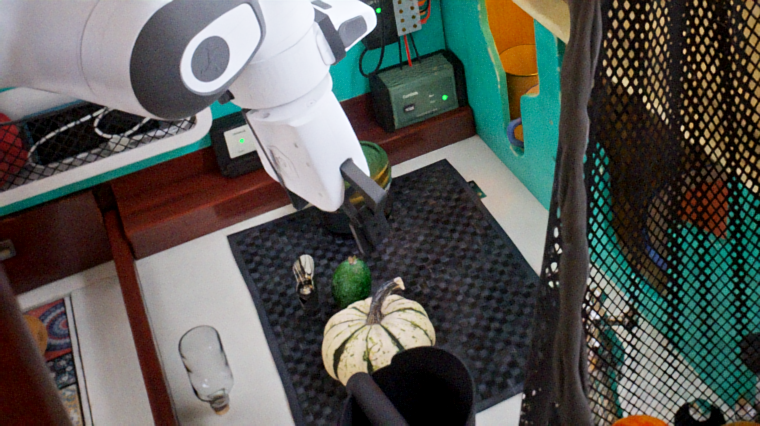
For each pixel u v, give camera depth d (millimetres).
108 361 1062
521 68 1355
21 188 1078
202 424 935
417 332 939
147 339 996
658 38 481
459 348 992
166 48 606
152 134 1138
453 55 1320
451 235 1147
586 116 399
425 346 847
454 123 1304
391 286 950
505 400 933
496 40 1376
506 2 1358
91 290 1166
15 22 644
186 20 616
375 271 1103
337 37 751
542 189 1169
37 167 1092
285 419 933
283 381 971
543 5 1038
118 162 1121
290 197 884
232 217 1196
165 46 606
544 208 1182
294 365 989
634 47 480
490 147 1295
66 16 633
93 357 1069
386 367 853
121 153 1119
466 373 820
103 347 1082
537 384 450
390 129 1273
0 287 168
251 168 1218
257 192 1199
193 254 1159
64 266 1180
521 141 1211
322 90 772
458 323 1022
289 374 979
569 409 395
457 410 860
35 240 1149
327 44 751
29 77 658
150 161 1191
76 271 1191
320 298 1072
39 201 1142
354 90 1292
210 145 1222
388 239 1150
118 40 606
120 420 989
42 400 177
